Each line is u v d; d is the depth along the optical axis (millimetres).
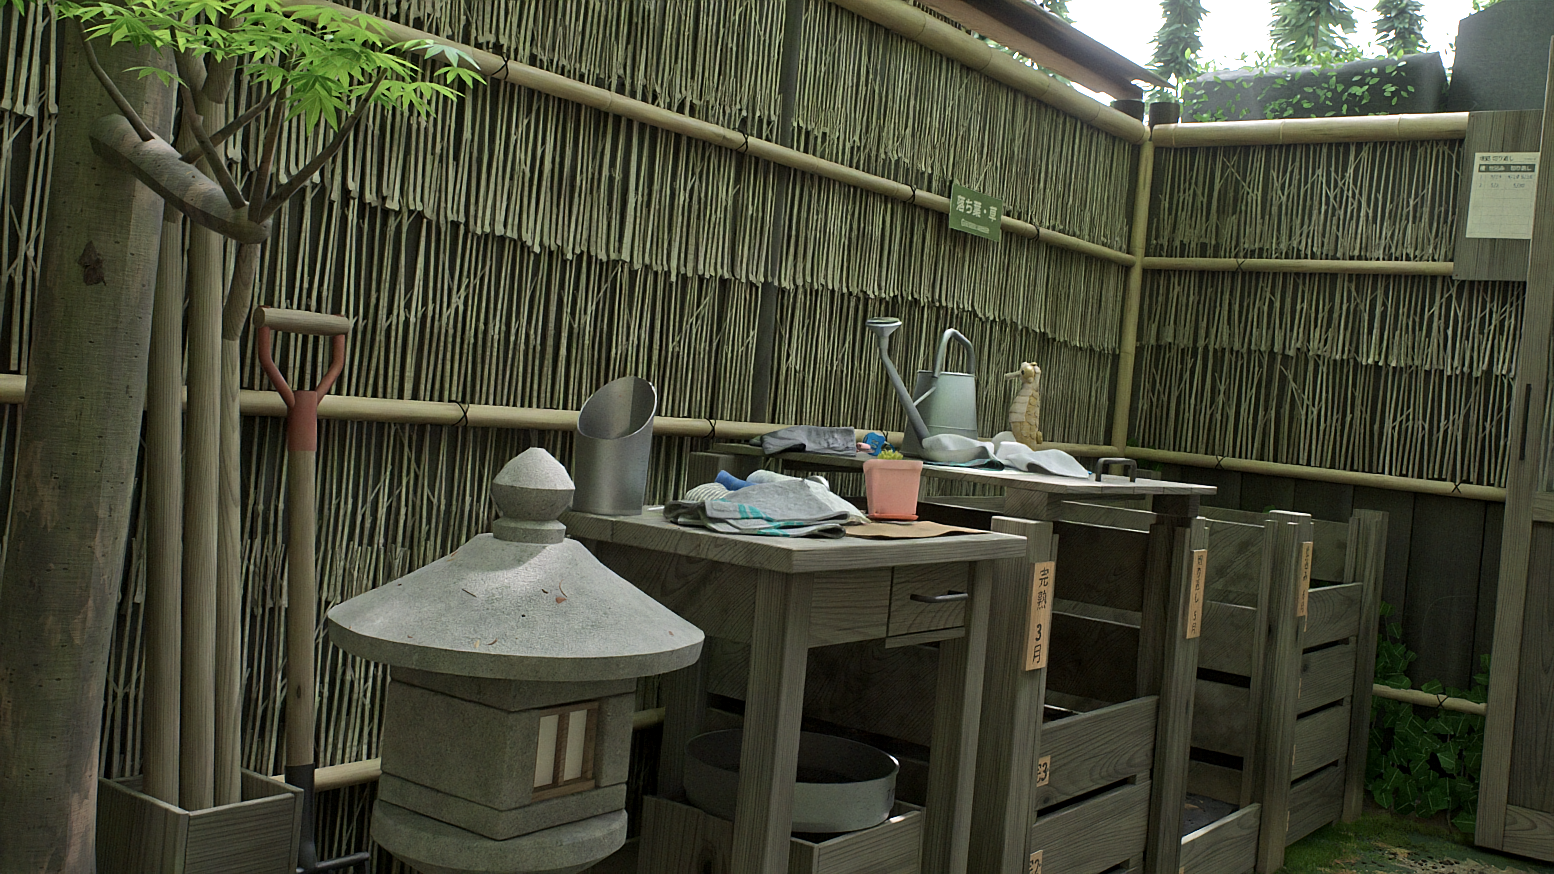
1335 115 4140
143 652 1932
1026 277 3799
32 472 1525
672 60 2661
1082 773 2477
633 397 1998
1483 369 3758
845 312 3163
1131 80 4324
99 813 1731
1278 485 4034
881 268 3251
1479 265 3730
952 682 2125
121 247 1545
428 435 2280
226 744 1791
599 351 2576
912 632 2001
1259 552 3302
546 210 2432
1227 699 3328
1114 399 4281
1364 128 3923
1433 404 3833
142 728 1951
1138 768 2669
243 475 2033
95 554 1548
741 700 2704
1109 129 4092
